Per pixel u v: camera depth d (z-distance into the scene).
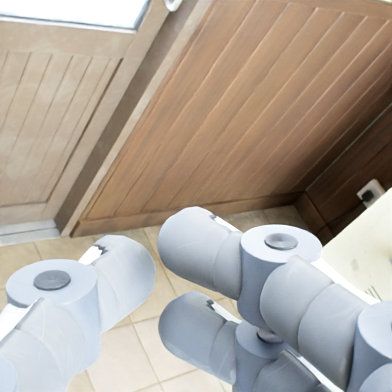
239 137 1.874
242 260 0.118
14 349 0.103
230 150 1.920
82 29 1.279
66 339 0.112
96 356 0.128
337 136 2.217
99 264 0.131
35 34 1.232
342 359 0.096
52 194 1.778
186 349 0.135
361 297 0.104
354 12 1.547
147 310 1.879
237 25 1.403
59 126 1.535
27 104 1.415
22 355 0.103
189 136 1.729
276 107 1.819
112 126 1.591
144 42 1.402
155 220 2.077
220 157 1.929
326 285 0.105
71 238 1.902
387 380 0.084
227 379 0.131
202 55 1.438
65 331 0.113
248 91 1.670
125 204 1.902
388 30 1.739
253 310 0.118
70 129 1.571
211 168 1.965
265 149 2.030
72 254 1.871
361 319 0.094
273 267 0.112
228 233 0.124
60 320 0.113
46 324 0.111
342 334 0.096
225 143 1.864
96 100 1.519
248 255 0.115
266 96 1.738
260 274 0.114
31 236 1.834
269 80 1.671
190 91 1.542
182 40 1.364
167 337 0.138
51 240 1.865
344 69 1.814
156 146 1.692
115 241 0.140
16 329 0.108
